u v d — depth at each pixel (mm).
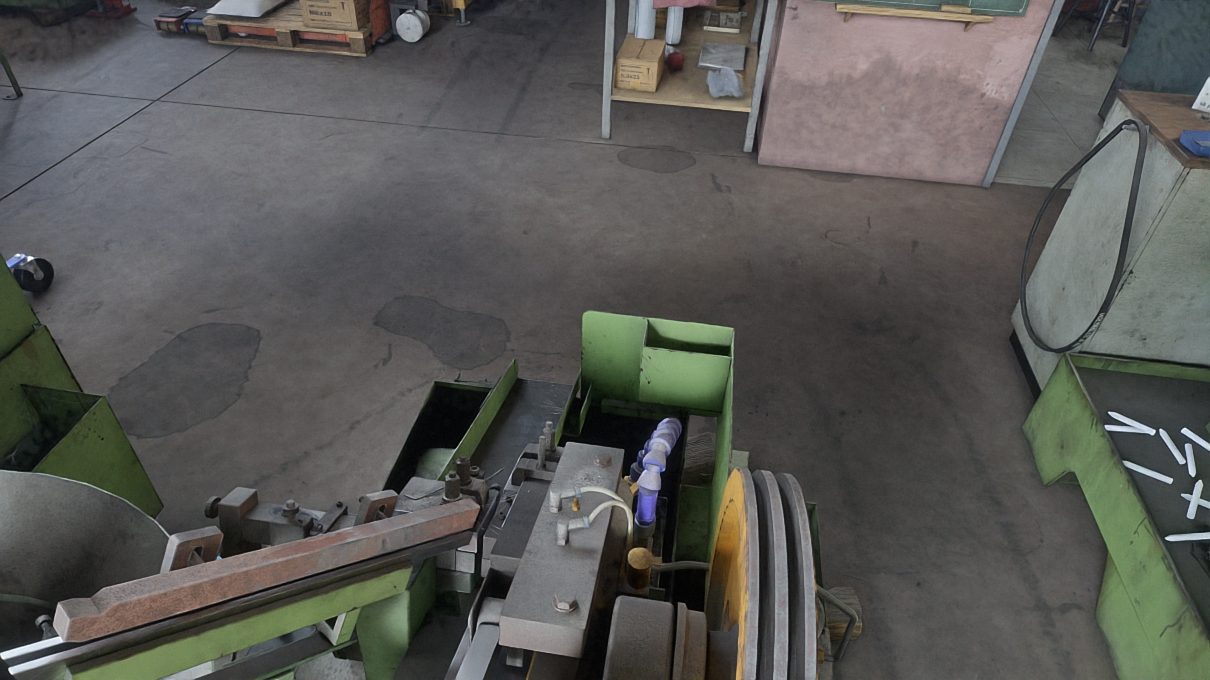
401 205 3177
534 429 1387
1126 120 1977
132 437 2135
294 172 3370
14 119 3694
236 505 919
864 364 2483
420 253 2903
